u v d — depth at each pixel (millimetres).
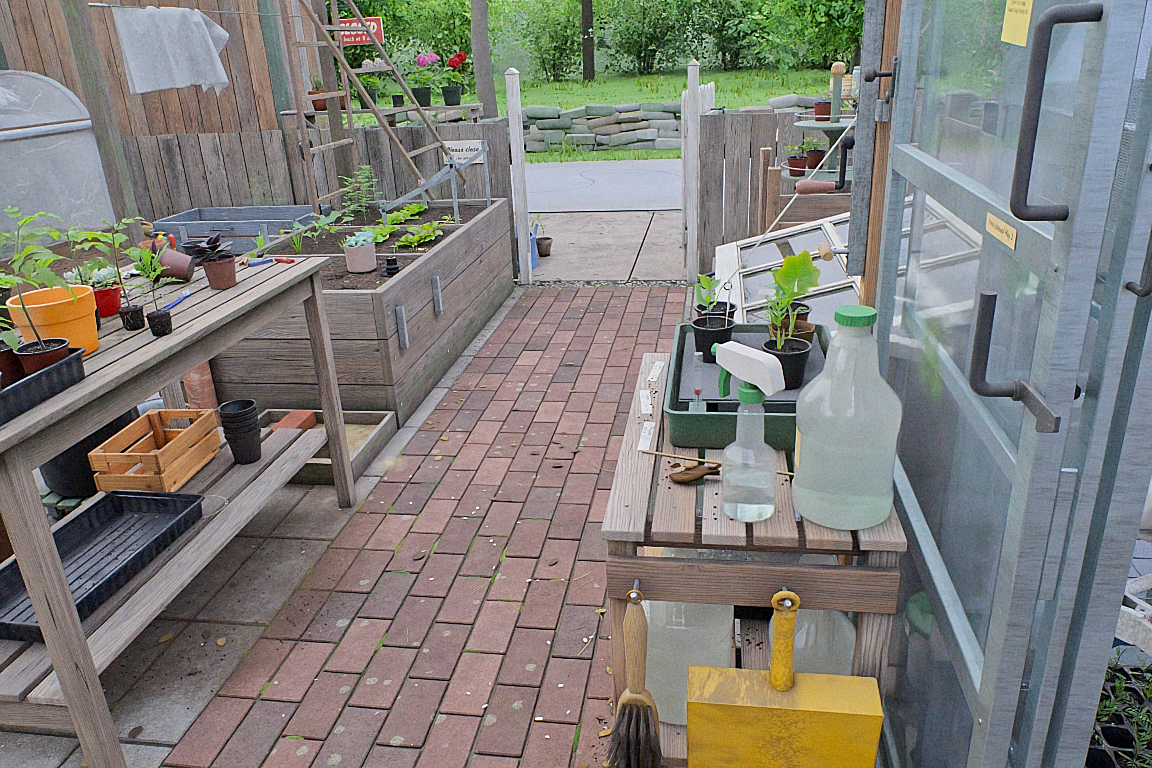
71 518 2102
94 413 1604
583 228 6733
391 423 3202
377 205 5000
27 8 5193
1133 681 1269
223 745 1808
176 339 1826
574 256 5850
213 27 3662
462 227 4143
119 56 5217
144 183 5331
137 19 3197
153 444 2533
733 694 1071
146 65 3237
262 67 5105
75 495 2653
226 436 2447
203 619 2221
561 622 2136
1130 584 973
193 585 2363
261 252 3664
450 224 4294
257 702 1922
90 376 1631
